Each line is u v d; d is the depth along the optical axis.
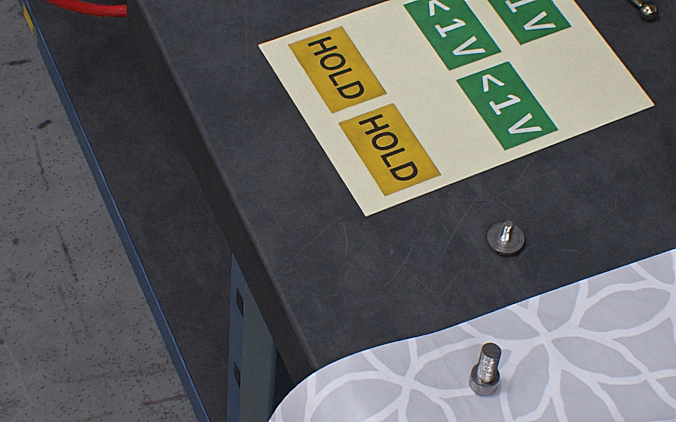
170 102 0.811
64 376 1.703
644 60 0.815
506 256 0.744
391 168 0.766
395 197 0.758
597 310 0.730
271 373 1.005
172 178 1.653
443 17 0.821
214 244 1.612
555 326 0.724
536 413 0.699
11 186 1.832
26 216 1.811
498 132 0.782
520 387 0.706
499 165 0.773
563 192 0.766
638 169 0.777
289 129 0.777
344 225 0.748
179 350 1.545
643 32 0.825
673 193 0.770
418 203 0.757
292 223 0.747
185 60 0.796
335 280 0.731
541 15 0.825
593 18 0.828
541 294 0.733
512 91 0.797
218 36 0.806
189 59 0.797
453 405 0.697
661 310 0.732
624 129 0.790
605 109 0.795
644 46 0.820
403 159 0.769
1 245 1.788
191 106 0.781
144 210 1.629
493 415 0.697
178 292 1.579
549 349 0.717
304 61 0.799
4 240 1.792
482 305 0.729
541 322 0.725
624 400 0.705
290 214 0.749
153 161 1.664
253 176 0.760
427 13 0.821
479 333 0.719
